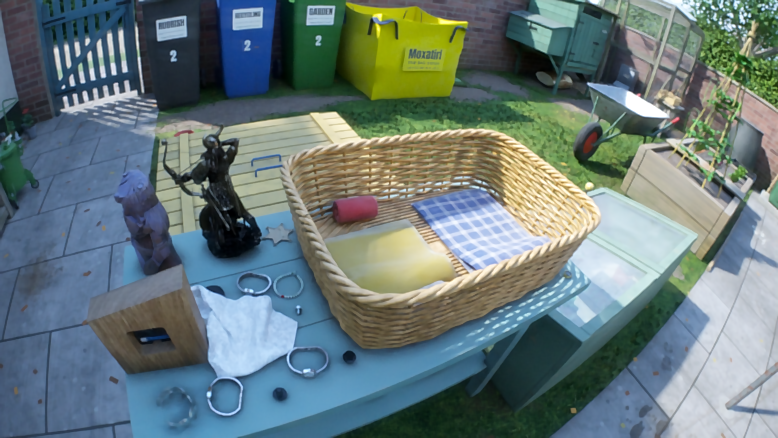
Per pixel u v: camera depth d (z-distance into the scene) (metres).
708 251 2.028
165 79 2.413
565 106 3.997
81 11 2.028
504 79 4.420
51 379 0.844
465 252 0.739
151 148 2.108
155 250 0.559
